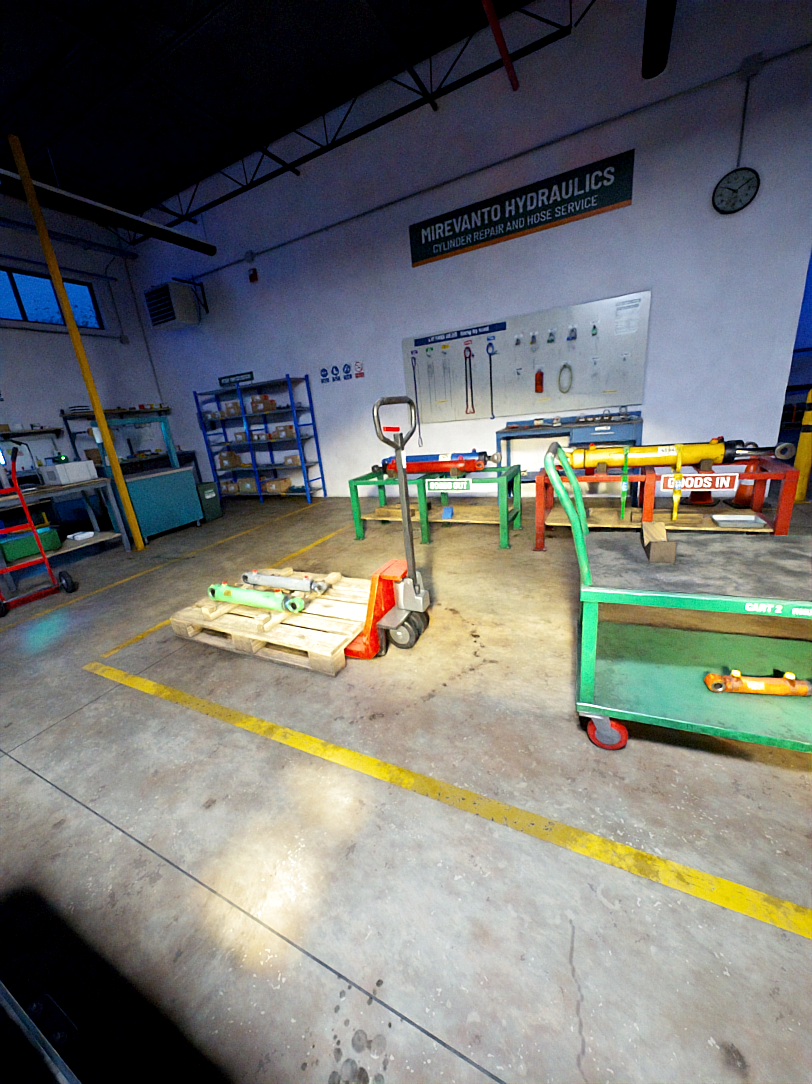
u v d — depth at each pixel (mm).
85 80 3881
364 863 1145
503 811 1244
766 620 2037
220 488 7493
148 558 4234
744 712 1255
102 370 6581
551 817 1212
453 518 3634
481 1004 853
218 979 938
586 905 997
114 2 3205
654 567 1319
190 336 6664
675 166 3541
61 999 934
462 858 1130
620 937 932
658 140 3538
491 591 2668
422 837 1196
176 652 2357
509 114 3938
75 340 3934
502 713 1631
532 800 1269
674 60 3351
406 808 1288
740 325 3671
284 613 2289
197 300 6344
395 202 4620
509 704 1674
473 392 4868
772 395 3721
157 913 1081
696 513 2831
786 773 1264
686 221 3617
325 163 4852
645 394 4149
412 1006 862
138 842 1276
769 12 3062
